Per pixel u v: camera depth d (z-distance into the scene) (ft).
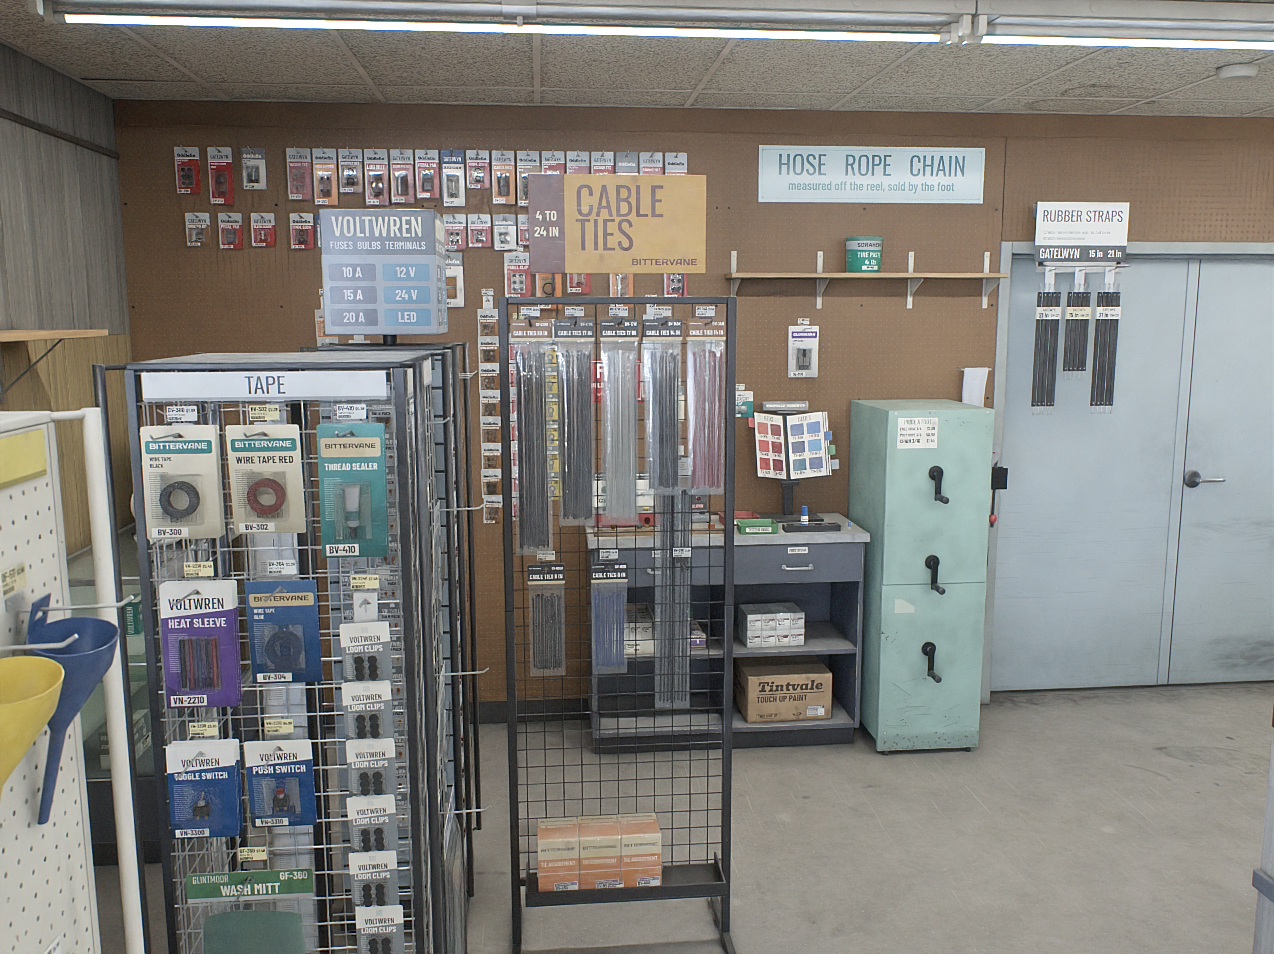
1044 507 15.859
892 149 14.441
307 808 6.145
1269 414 15.982
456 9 8.913
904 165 14.490
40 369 11.345
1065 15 9.223
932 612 13.750
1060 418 15.671
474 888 10.788
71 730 3.748
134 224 13.659
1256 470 16.100
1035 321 15.409
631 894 9.150
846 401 14.928
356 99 13.591
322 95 13.319
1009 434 15.632
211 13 9.616
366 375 5.819
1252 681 16.758
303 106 13.641
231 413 14.136
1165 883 10.845
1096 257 14.696
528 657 15.045
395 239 9.079
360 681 6.067
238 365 5.755
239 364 5.755
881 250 14.247
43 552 3.561
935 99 13.650
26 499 3.450
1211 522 16.158
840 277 14.128
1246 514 16.194
